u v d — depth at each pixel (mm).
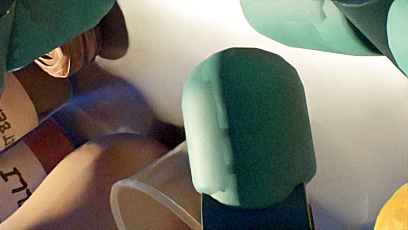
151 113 363
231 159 94
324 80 230
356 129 231
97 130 451
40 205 325
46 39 82
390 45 60
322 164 260
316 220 287
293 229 91
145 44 322
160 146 350
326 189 267
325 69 226
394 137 218
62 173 338
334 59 220
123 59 353
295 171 94
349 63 215
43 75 422
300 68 237
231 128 94
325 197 271
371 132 226
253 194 93
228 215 94
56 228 310
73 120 480
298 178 94
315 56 227
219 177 95
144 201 314
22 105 410
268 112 94
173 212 317
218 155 95
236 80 94
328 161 255
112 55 361
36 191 344
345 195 259
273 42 241
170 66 315
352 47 71
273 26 81
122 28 333
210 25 268
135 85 359
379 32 63
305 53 230
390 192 236
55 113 506
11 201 476
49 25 82
